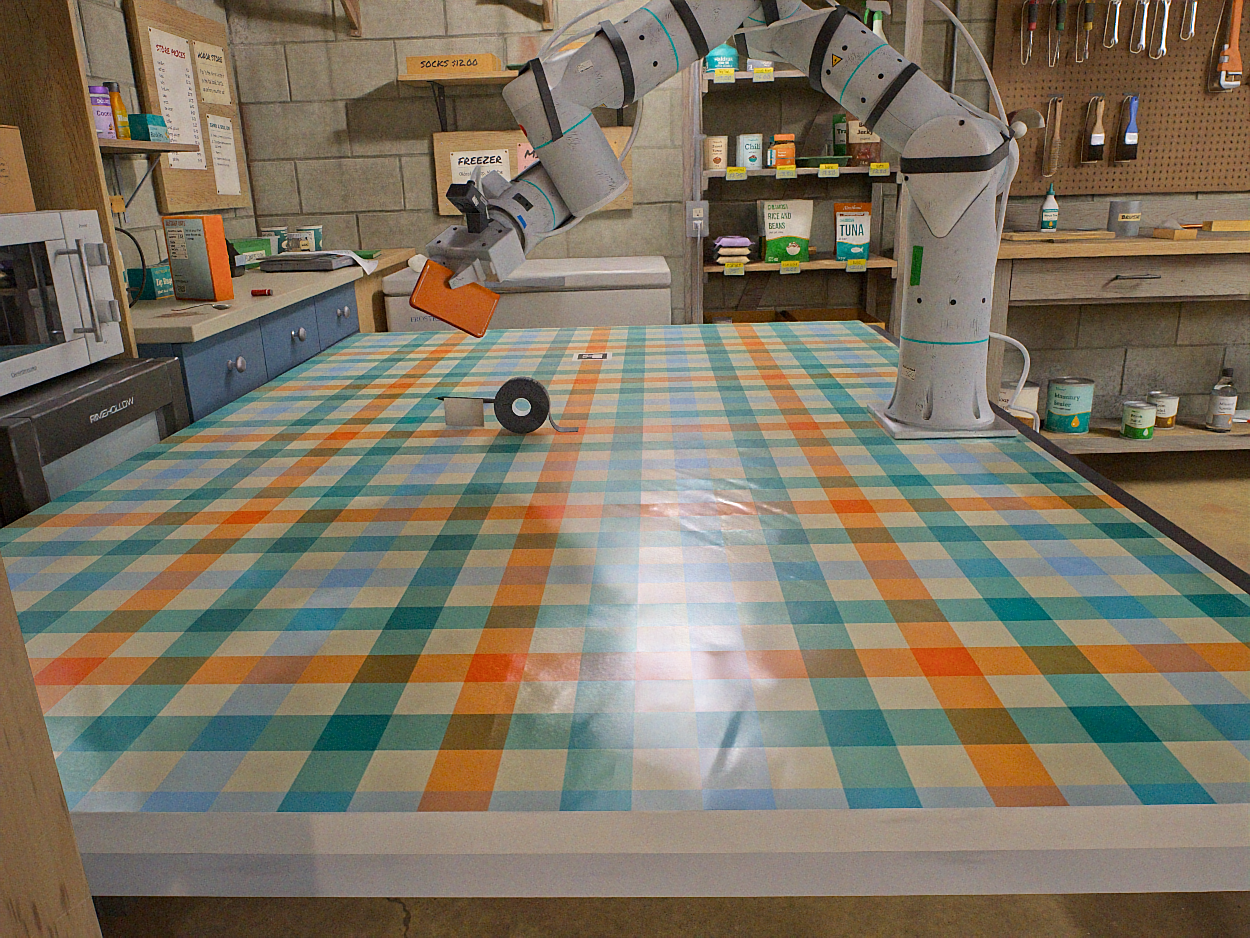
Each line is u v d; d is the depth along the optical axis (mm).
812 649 746
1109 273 2962
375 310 3089
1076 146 3425
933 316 1293
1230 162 3440
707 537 982
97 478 1249
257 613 839
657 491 1129
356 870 596
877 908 1485
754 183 3494
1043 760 597
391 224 3543
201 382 1820
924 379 1324
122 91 2608
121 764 622
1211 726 626
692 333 2233
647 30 1294
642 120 3427
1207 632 751
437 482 1189
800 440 1323
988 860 580
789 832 565
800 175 3465
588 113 1314
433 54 3357
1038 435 1323
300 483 1202
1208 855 574
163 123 2588
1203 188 3470
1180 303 3637
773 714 659
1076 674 697
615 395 1628
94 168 1615
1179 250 2879
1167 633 752
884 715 653
